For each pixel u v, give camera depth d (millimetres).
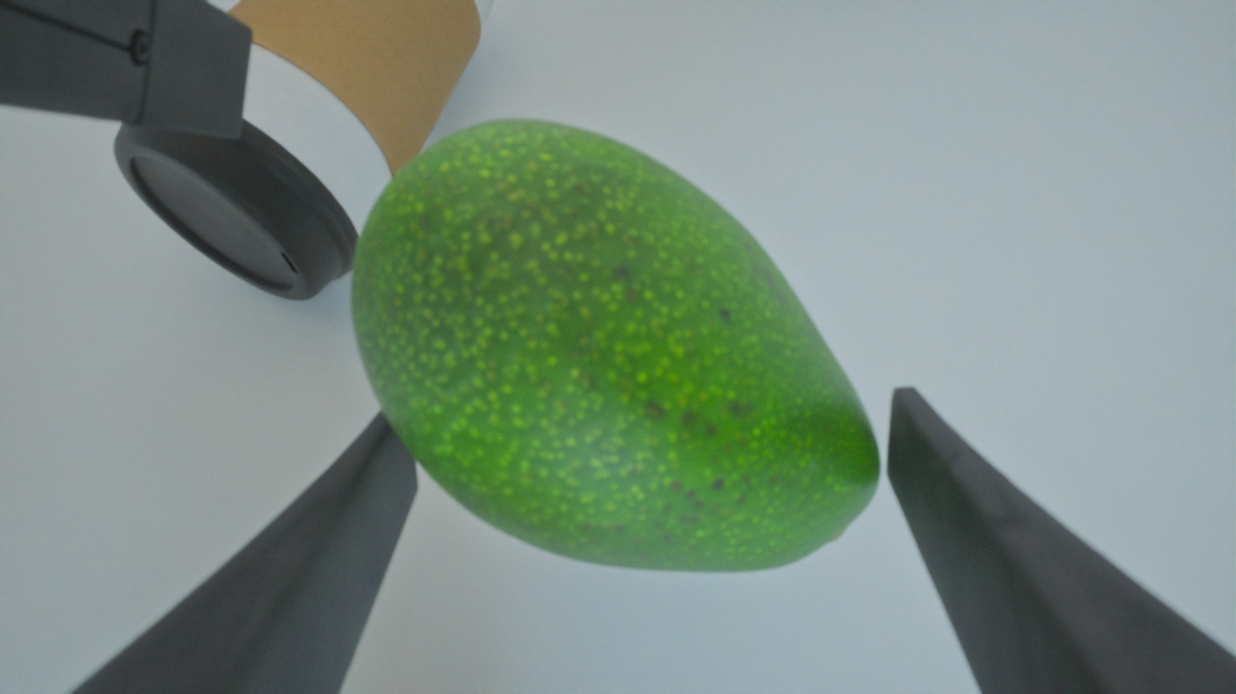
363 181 225
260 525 231
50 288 263
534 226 107
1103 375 232
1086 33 275
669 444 110
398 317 111
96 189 276
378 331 114
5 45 81
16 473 241
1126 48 271
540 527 117
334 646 107
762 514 124
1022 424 228
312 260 219
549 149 114
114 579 228
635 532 117
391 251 113
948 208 254
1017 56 273
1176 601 209
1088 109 264
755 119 270
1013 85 269
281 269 232
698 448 112
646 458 110
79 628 224
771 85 274
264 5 221
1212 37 271
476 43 263
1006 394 231
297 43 215
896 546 218
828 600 215
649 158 123
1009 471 224
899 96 270
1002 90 268
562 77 281
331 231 219
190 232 246
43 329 258
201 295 259
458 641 217
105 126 286
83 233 270
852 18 283
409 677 214
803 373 122
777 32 282
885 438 229
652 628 215
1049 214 251
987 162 259
